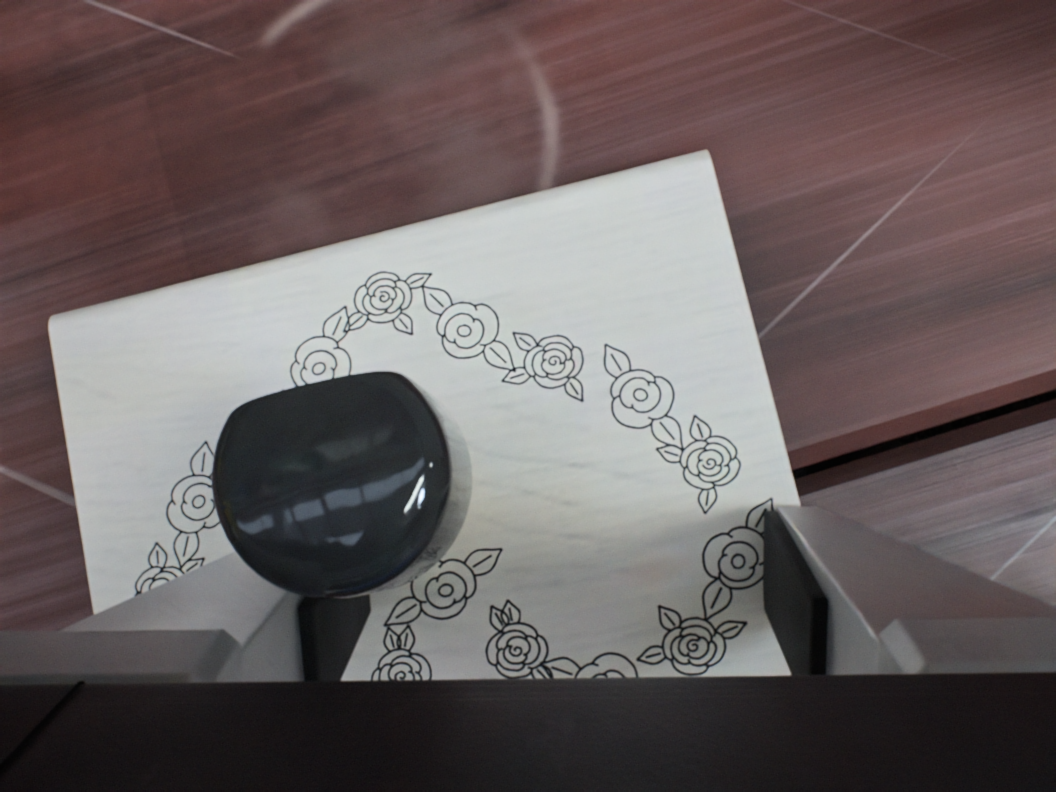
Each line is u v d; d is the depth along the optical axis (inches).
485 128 7.53
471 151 7.52
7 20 8.01
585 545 6.33
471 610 6.35
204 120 7.75
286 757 2.90
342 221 7.55
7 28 8.00
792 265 7.20
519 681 3.27
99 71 7.88
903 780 2.70
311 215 7.58
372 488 4.31
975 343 7.02
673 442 6.35
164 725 3.08
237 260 7.59
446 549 4.92
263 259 7.57
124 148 7.79
